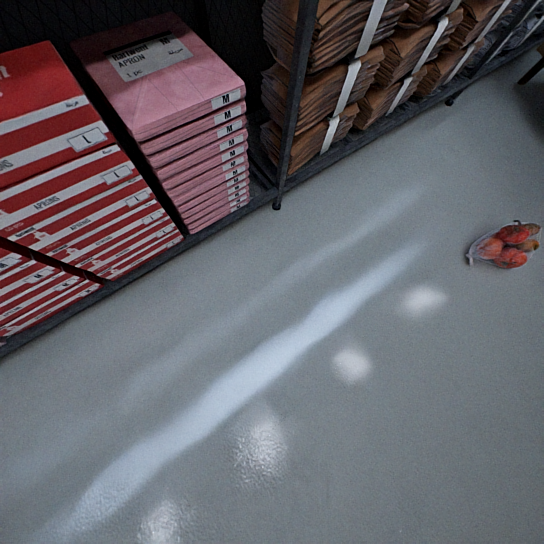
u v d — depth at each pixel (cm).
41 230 37.5
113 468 57.1
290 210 86.3
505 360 70.4
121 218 45.8
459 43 73.7
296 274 77.3
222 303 72.8
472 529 56.0
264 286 75.4
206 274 75.9
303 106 51.7
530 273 81.4
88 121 29.6
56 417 60.3
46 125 27.5
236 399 63.5
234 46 71.3
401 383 66.8
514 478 60.0
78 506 54.3
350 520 55.5
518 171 98.4
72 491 55.2
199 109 37.5
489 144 103.5
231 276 76.1
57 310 57.3
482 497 58.3
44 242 39.6
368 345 70.2
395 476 59.0
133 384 63.7
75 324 68.6
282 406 63.4
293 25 41.3
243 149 50.9
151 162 40.2
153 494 55.6
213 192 57.1
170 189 48.2
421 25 61.1
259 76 81.7
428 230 85.8
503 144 103.9
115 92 36.1
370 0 43.0
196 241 69.0
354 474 58.8
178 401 62.8
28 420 59.8
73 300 57.9
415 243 83.6
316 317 72.5
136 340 67.8
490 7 69.4
